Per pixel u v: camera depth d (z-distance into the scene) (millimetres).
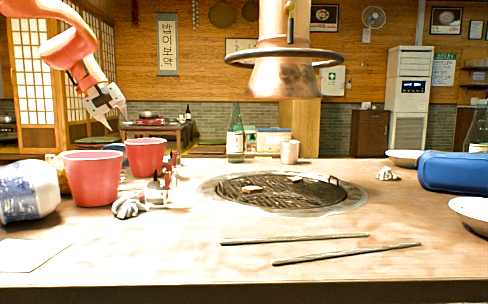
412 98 5188
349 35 5373
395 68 5170
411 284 364
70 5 3772
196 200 652
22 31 3422
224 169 954
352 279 365
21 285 348
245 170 943
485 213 536
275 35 652
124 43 5243
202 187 740
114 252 425
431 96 5591
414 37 5423
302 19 653
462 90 5578
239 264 396
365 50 5422
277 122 5548
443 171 704
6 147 4175
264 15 666
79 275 368
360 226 521
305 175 884
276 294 359
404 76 5247
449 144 5741
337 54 619
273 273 376
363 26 5360
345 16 5323
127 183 782
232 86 5422
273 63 654
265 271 380
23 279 359
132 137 5484
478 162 677
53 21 3407
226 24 5254
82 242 454
